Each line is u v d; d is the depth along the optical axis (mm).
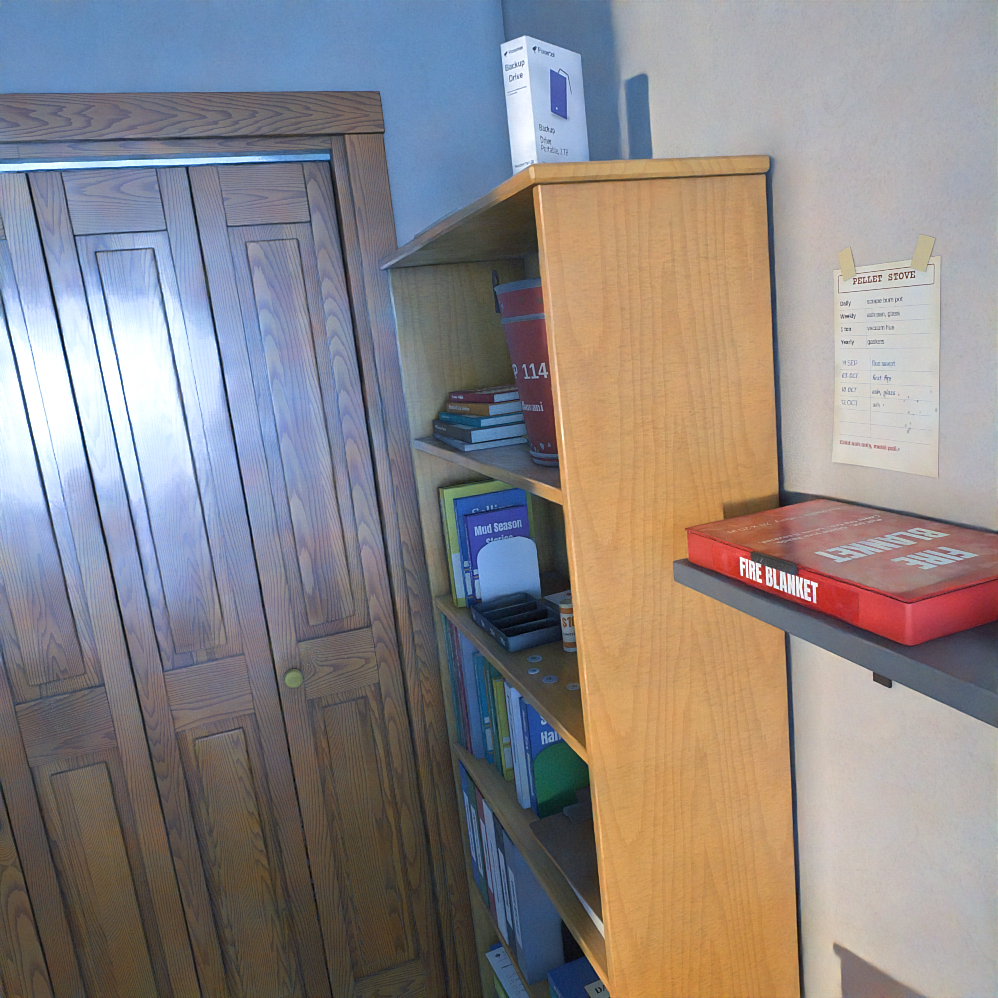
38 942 1594
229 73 1450
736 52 976
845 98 832
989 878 826
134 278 1482
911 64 753
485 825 1615
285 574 1654
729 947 1092
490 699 1575
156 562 1574
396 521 1676
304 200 1559
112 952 1651
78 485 1497
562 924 1492
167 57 1413
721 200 919
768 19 917
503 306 1083
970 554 690
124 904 1645
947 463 790
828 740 1030
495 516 1540
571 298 874
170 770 1632
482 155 1628
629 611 958
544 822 1356
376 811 1805
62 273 1438
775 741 1066
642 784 1002
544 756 1421
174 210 1484
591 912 1178
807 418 967
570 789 1450
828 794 1049
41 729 1539
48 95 1346
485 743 1643
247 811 1704
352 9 1504
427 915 1884
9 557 1480
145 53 1401
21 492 1471
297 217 1559
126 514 1533
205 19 1424
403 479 1655
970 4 689
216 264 1522
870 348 856
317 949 1801
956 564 669
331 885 1790
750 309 953
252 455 1596
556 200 852
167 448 1544
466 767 1661
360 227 1551
